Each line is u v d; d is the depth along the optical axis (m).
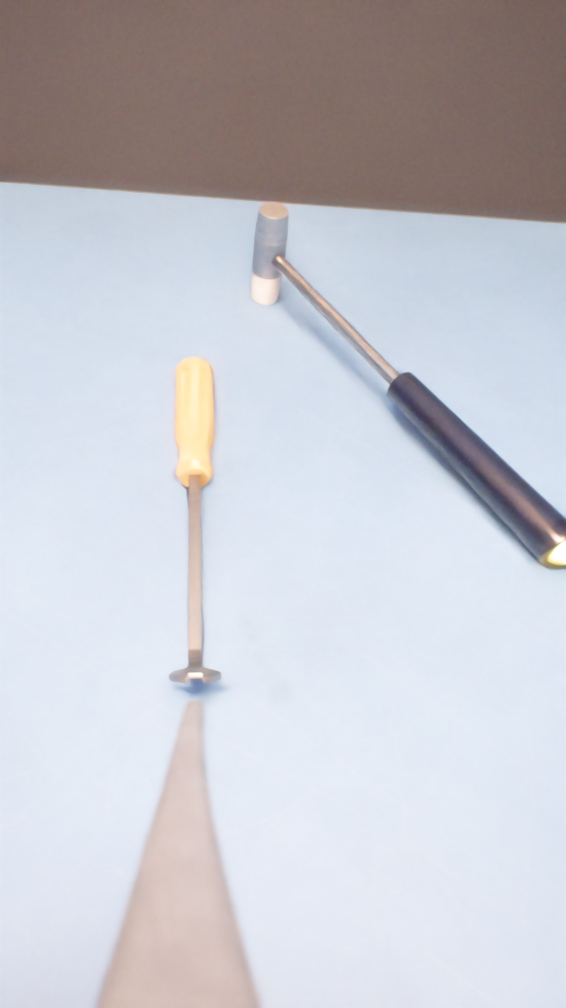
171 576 0.347
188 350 0.467
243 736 0.297
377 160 0.599
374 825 0.279
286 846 0.271
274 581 0.351
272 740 0.297
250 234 0.576
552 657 0.337
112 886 0.256
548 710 0.319
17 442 0.397
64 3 0.516
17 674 0.306
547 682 0.328
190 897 0.107
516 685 0.326
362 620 0.341
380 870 0.268
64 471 0.386
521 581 0.366
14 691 0.301
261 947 0.248
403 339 0.499
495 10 0.533
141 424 0.417
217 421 0.425
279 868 0.265
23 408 0.416
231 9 0.523
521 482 0.377
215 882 0.111
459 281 0.558
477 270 0.572
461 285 0.555
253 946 0.248
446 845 0.276
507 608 0.354
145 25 0.527
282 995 0.240
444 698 0.318
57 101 0.557
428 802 0.287
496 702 0.319
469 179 0.613
